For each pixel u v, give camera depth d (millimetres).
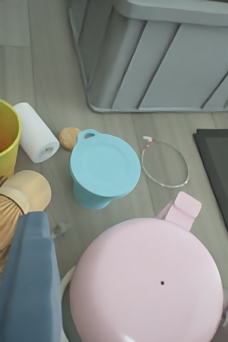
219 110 626
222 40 472
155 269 263
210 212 530
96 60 506
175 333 245
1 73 555
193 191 541
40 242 116
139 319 243
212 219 525
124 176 428
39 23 633
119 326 238
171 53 475
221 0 655
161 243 275
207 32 453
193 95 574
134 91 533
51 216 463
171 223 290
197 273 271
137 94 541
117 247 265
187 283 265
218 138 602
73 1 628
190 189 541
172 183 538
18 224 137
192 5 398
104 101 539
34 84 562
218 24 425
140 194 514
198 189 545
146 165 542
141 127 576
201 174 561
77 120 549
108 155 437
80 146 432
